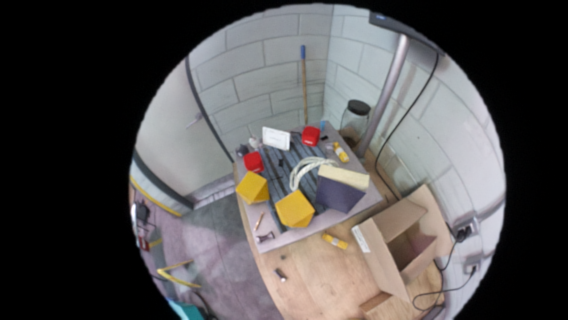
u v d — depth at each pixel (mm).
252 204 453
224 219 1381
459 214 332
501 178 97
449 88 200
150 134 397
